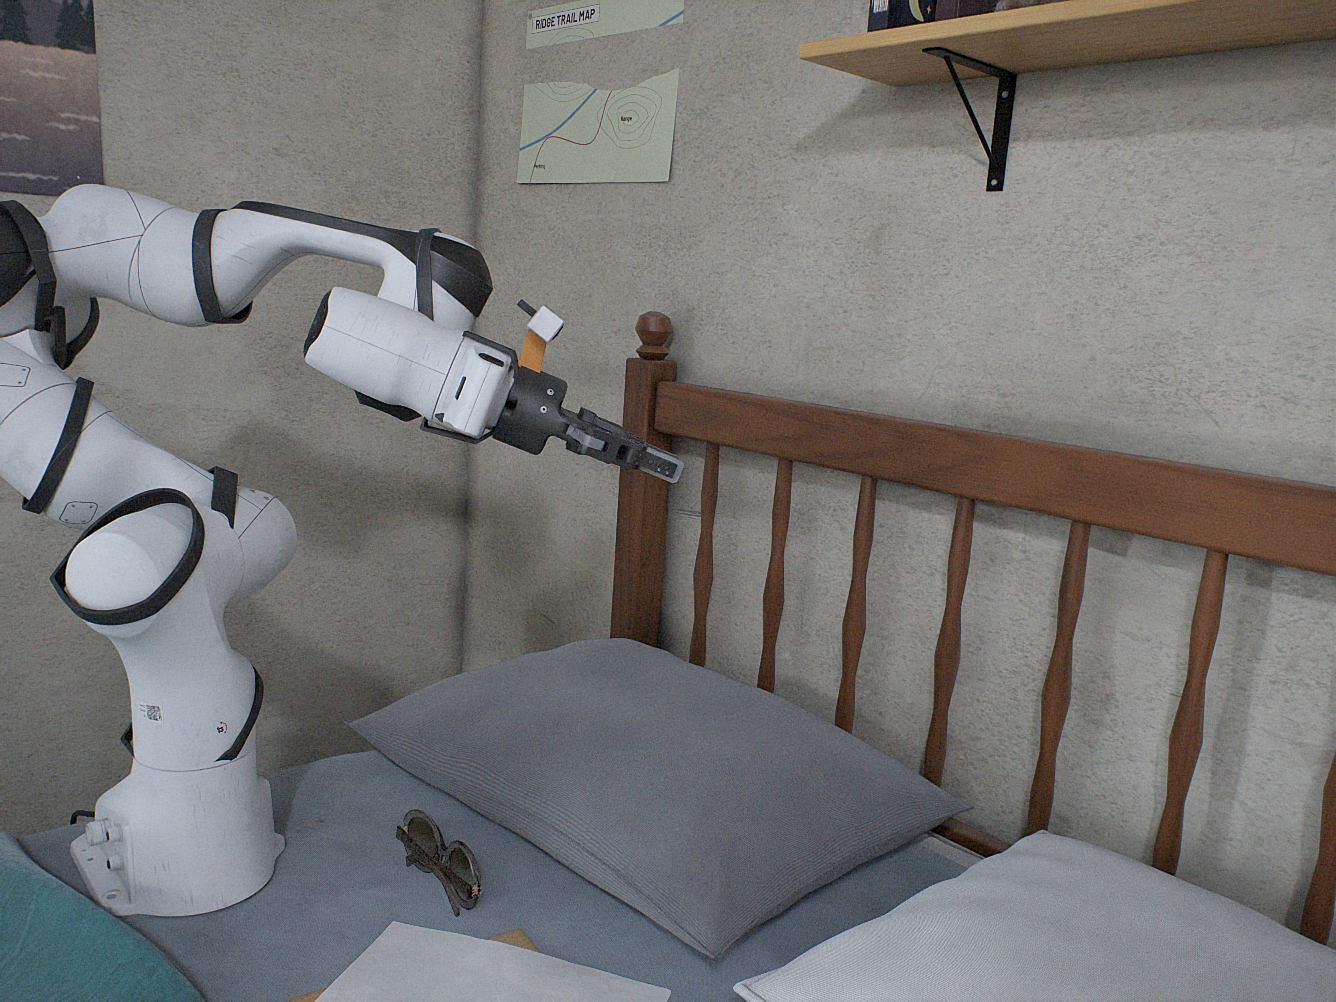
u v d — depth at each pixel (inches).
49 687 68.69
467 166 81.71
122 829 40.37
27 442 38.13
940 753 52.48
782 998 33.71
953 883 36.82
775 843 40.34
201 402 71.73
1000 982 30.72
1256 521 40.50
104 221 39.56
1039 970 30.96
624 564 68.00
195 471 40.79
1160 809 46.83
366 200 76.83
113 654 70.96
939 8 46.18
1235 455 43.36
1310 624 41.82
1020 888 35.69
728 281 63.56
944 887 36.73
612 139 70.25
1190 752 43.31
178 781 39.41
